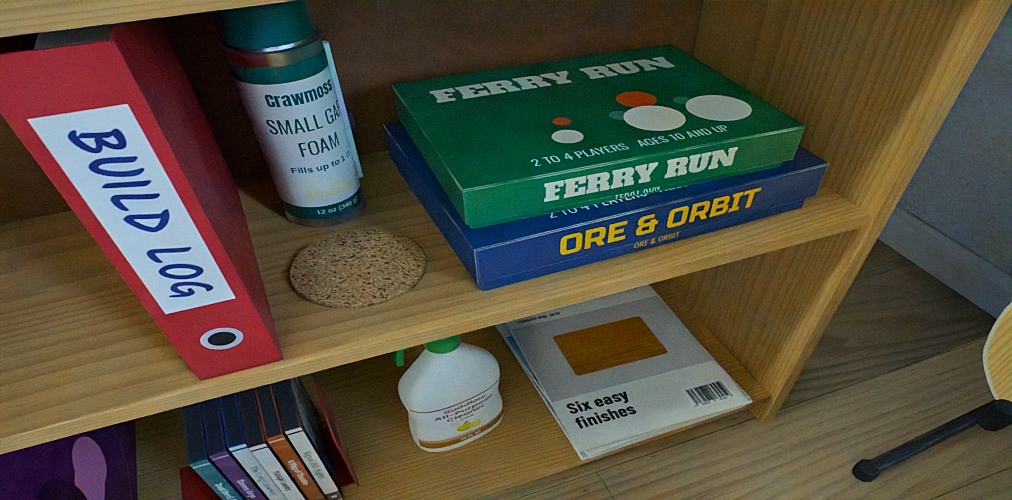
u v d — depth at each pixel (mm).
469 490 724
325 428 789
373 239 552
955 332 987
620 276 519
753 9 619
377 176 639
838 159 589
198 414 602
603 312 912
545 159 473
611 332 882
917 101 497
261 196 615
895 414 873
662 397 796
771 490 790
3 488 537
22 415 422
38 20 252
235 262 396
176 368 451
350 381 848
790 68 603
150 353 463
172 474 745
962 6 442
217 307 399
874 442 839
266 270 532
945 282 1070
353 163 560
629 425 765
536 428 787
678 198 507
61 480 612
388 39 591
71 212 600
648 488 795
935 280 1079
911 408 880
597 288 514
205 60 548
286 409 603
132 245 347
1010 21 856
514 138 497
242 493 630
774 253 719
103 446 707
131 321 488
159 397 432
